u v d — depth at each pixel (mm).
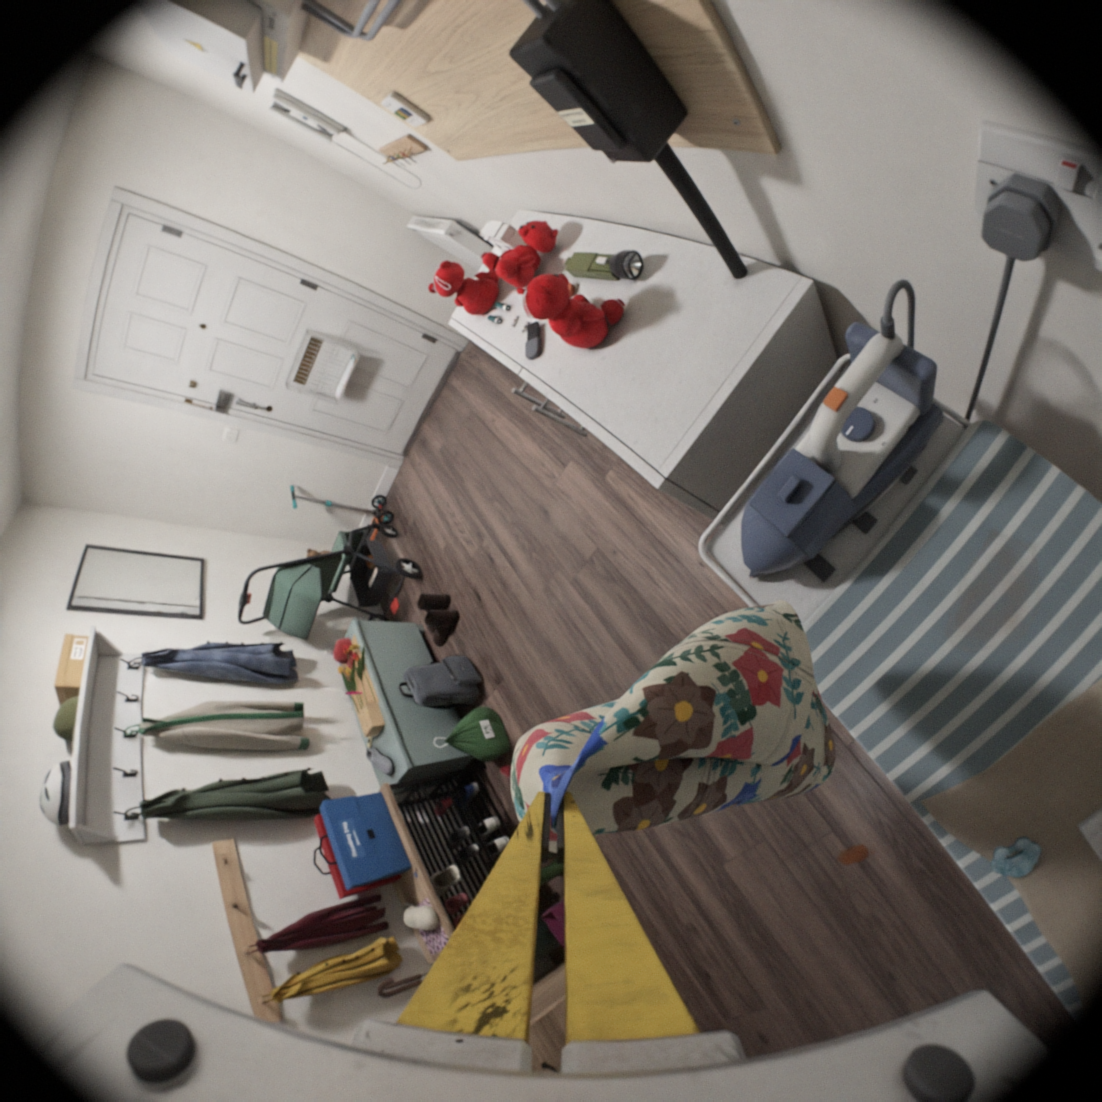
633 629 1550
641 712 144
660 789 162
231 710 1592
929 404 299
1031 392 284
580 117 276
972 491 306
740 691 167
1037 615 257
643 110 269
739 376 499
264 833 1395
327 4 286
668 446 566
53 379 1339
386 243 1883
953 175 173
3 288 851
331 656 2343
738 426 569
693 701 154
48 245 987
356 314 2084
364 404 2499
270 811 1381
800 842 1039
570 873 85
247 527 2589
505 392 2215
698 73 229
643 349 607
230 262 1542
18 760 913
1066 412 257
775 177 317
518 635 1951
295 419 2312
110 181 991
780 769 227
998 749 265
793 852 1046
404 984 1223
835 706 383
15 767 891
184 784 1324
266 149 1269
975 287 247
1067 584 239
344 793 1760
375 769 1897
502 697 1982
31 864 746
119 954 757
